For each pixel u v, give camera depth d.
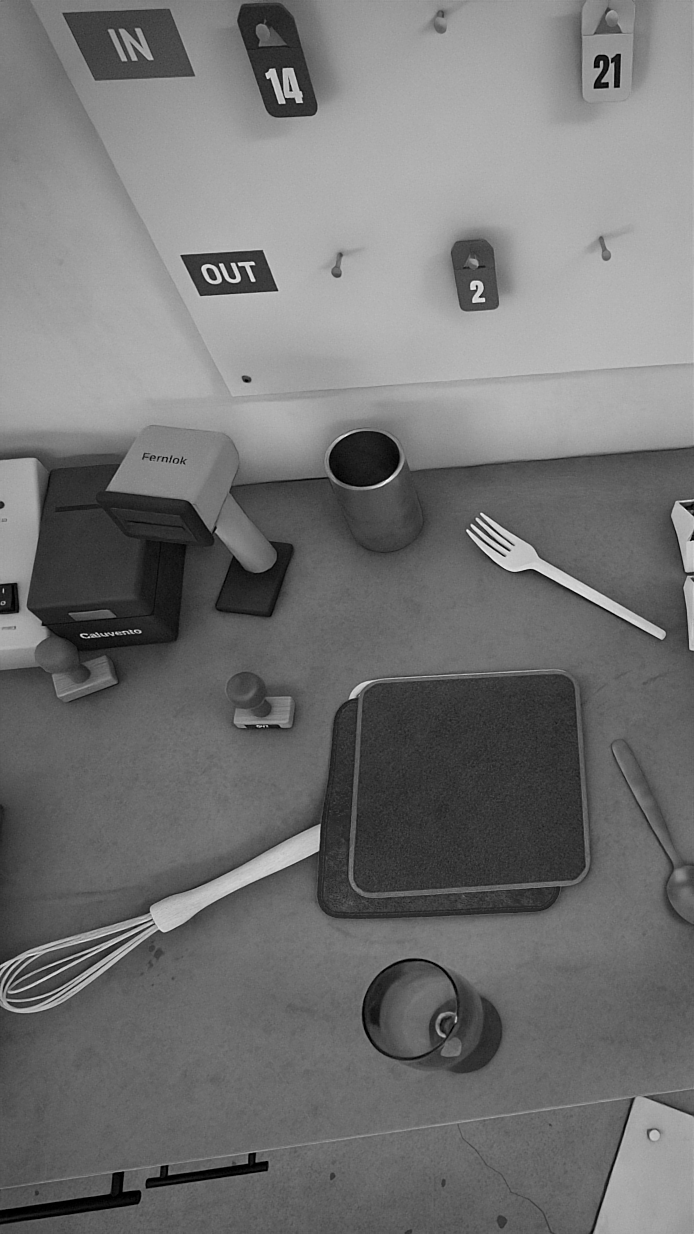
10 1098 0.613
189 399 0.746
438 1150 1.405
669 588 0.809
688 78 0.547
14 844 0.689
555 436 0.847
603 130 0.570
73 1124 0.607
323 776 0.721
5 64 0.502
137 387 0.727
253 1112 0.614
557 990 0.655
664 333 0.732
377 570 0.808
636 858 0.700
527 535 0.830
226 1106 0.615
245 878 0.663
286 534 0.822
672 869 0.697
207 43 0.495
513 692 0.749
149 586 0.722
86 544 0.718
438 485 0.852
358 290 0.655
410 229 0.616
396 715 0.737
